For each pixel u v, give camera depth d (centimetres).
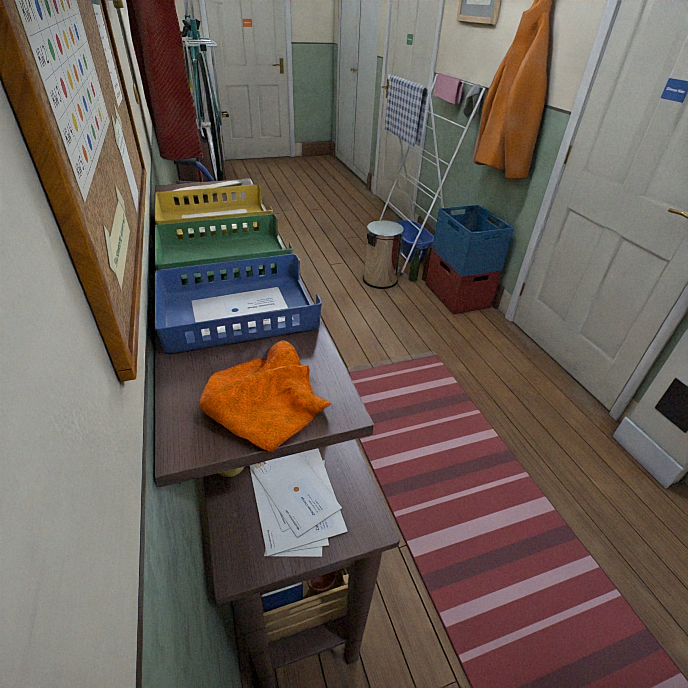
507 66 226.1
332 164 545.2
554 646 141.3
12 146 27.4
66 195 32.1
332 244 369.6
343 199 451.5
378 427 211.3
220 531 86.3
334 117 545.5
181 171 414.7
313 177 503.5
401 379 238.7
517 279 272.3
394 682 133.0
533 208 251.2
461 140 280.1
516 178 245.7
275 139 547.6
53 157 30.5
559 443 208.0
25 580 19.8
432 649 140.1
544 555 164.7
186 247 96.4
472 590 154.0
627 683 134.2
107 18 75.5
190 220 97.0
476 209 294.3
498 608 149.7
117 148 62.7
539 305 260.2
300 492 93.0
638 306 200.7
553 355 256.3
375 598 151.5
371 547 84.7
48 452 24.6
